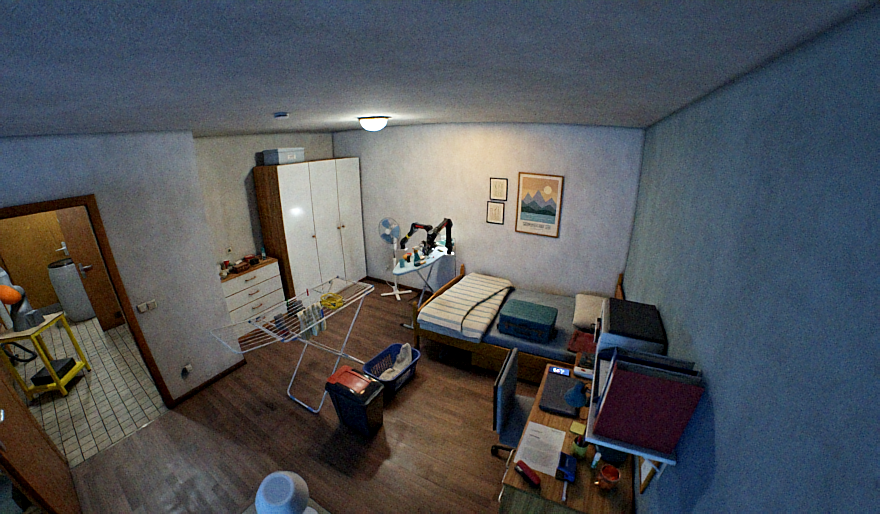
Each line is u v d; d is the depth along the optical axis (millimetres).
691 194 1247
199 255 2507
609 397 928
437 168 4076
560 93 1479
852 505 281
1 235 3108
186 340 2465
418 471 2004
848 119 386
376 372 2943
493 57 927
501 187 3736
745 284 689
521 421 1907
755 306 624
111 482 1630
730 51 618
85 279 3150
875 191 333
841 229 392
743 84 773
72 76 648
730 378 671
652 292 1780
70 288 3410
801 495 361
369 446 2204
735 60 669
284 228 3641
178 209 2276
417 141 4091
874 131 337
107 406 2253
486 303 3437
